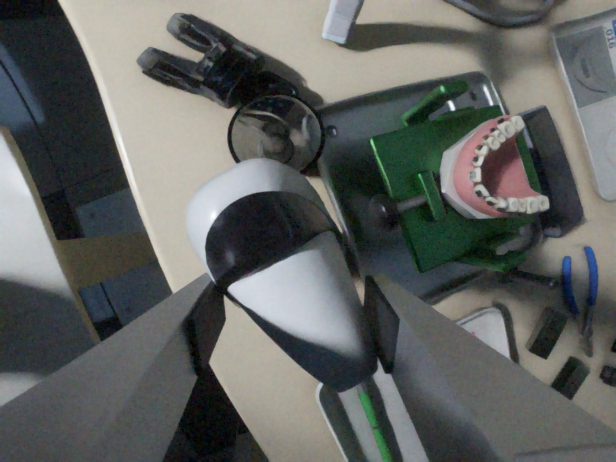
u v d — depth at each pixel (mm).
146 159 206
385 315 81
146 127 205
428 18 241
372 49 233
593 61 275
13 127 914
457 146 179
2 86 904
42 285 307
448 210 195
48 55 923
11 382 306
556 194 248
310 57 224
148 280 1022
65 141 948
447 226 195
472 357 56
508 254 195
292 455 237
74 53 937
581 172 281
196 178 214
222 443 1106
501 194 173
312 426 239
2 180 294
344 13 196
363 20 231
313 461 241
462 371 52
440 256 195
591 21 270
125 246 716
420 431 57
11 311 302
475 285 260
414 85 227
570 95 264
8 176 295
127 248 723
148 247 860
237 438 992
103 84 196
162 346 55
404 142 187
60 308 312
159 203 210
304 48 223
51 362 312
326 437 242
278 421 233
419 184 183
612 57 279
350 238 223
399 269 242
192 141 212
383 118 234
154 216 209
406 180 188
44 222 306
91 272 534
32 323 306
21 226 300
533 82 265
